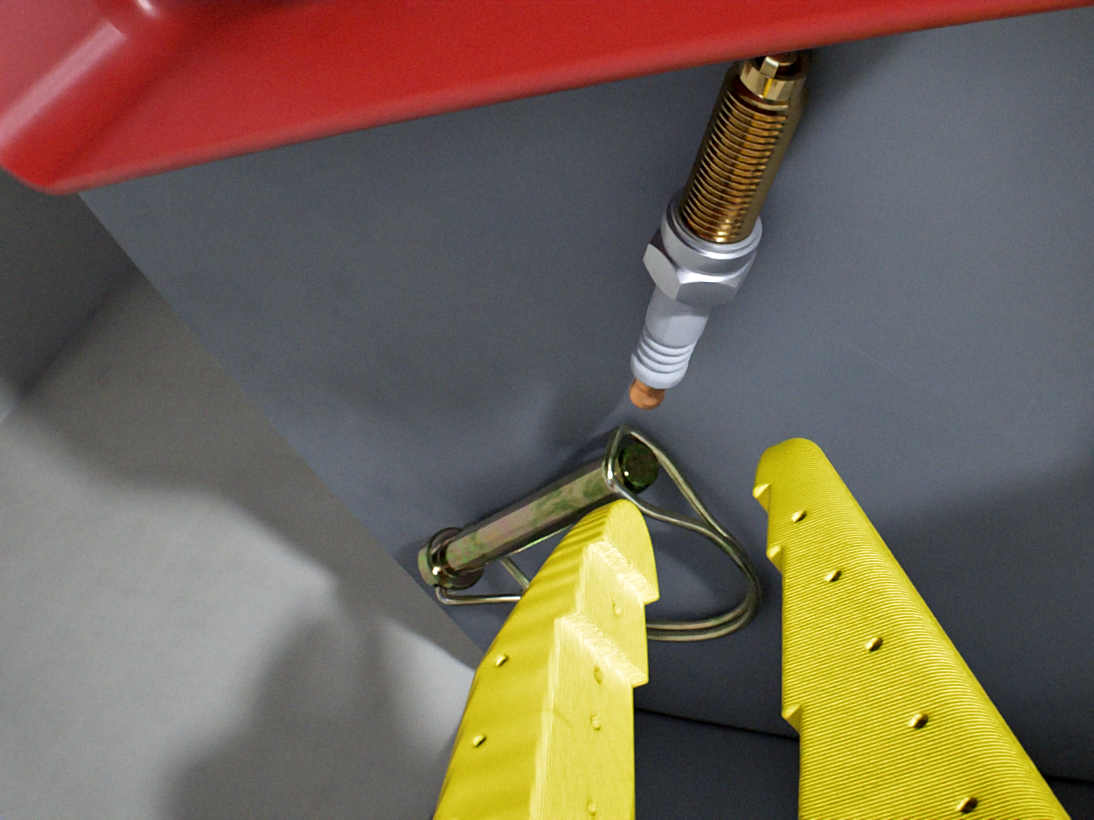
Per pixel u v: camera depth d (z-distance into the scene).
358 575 0.491
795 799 0.308
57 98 0.179
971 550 0.229
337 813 0.400
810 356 0.207
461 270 0.231
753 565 0.261
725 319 0.210
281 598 0.502
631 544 0.144
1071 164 0.158
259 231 0.251
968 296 0.183
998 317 0.183
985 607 0.241
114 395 0.726
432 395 0.270
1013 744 0.094
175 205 0.259
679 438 0.241
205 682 0.483
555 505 0.253
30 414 0.770
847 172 0.175
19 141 0.174
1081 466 0.199
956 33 0.151
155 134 0.159
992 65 0.152
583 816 0.118
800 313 0.201
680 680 0.327
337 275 0.251
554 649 0.128
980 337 0.188
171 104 0.166
